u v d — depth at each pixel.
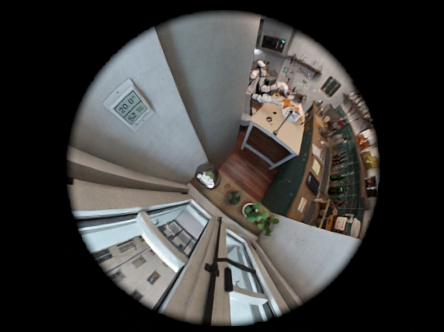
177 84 0.194
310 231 0.242
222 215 0.637
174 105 0.212
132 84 0.076
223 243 0.287
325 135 0.754
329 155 0.655
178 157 0.414
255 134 1.769
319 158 0.649
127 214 0.120
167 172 0.404
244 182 1.499
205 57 0.165
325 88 0.669
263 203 1.167
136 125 0.148
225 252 0.245
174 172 0.460
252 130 1.799
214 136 0.695
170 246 0.146
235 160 1.608
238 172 1.548
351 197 0.271
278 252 0.312
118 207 0.094
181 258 0.133
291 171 0.979
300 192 0.571
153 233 0.142
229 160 1.609
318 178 0.596
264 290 0.108
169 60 0.110
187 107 0.307
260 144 1.701
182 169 0.517
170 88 0.159
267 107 1.006
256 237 0.574
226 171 1.555
